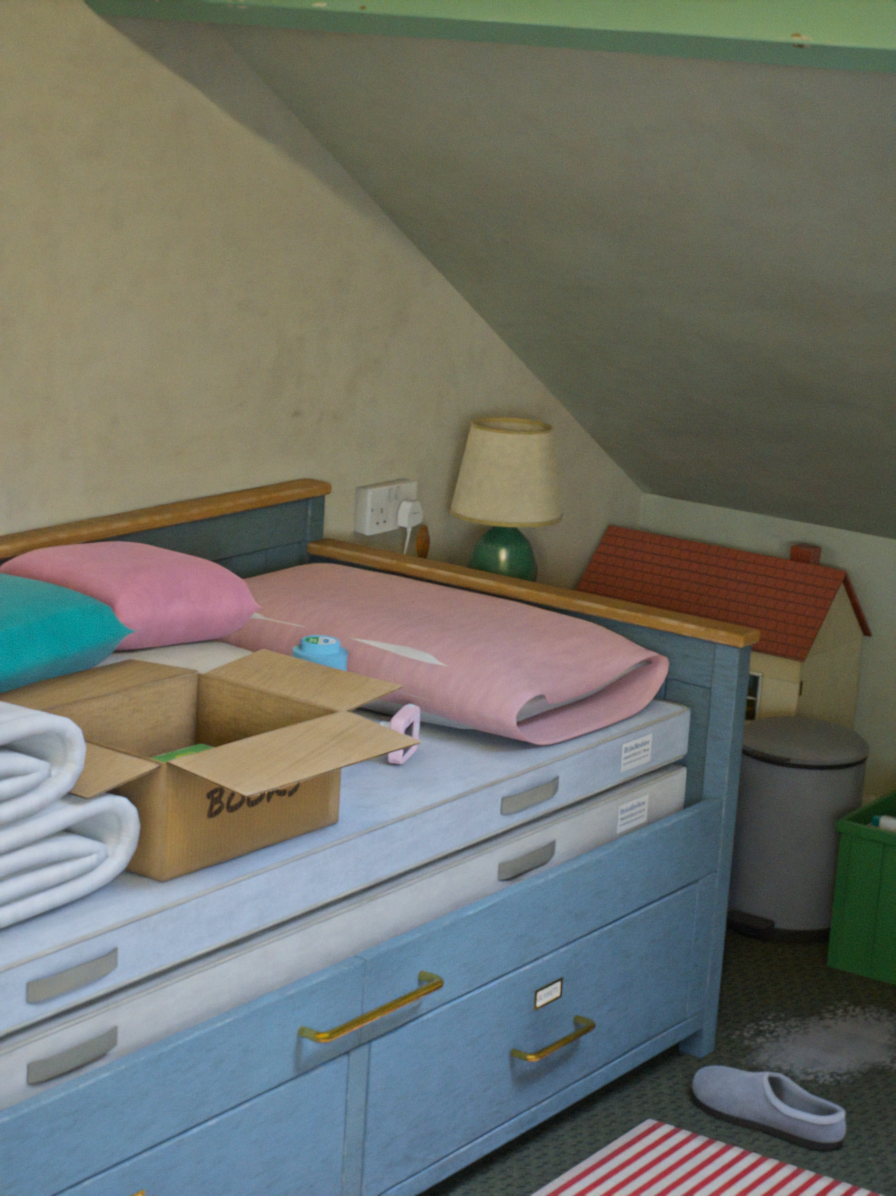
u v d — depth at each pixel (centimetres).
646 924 392.3
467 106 404.5
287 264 439.2
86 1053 295.7
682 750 406.1
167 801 307.2
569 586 537.1
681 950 403.8
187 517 418.2
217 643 377.7
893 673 527.2
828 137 368.8
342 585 411.6
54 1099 283.5
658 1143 384.3
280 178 433.3
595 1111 395.1
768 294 429.7
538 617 399.8
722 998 443.7
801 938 472.0
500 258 459.3
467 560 503.0
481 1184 368.3
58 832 302.1
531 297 471.6
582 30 335.6
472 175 429.3
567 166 411.7
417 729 368.9
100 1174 293.1
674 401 494.9
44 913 297.5
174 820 308.9
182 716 345.8
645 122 386.3
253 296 433.2
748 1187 371.6
